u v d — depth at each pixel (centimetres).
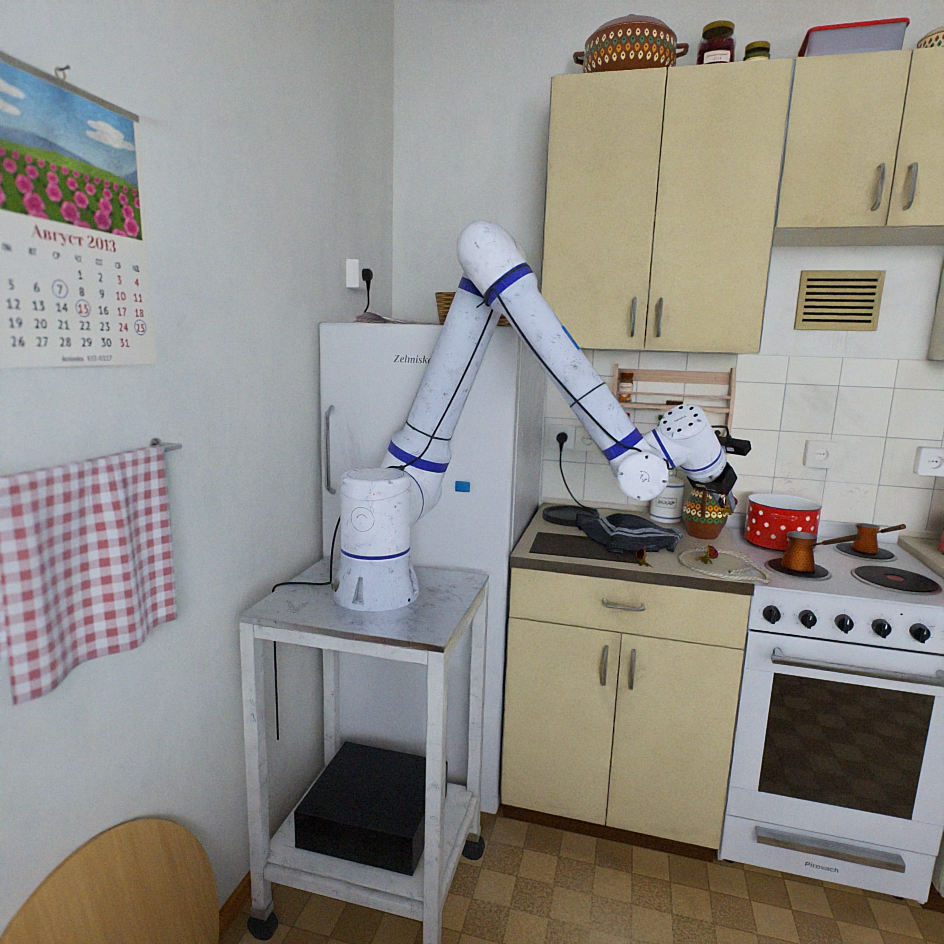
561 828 185.0
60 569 94.3
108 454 107.1
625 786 169.8
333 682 173.2
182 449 124.7
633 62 167.1
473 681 162.4
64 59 93.4
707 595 154.9
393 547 137.1
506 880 167.1
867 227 157.5
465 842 172.6
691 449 136.3
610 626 162.6
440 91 206.6
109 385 106.1
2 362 87.2
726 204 163.1
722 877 170.2
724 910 160.1
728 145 160.5
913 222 153.5
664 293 170.8
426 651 122.8
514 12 196.6
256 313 145.1
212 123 125.7
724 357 198.8
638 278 171.7
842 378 191.4
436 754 126.3
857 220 156.4
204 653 136.5
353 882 139.7
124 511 102.5
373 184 200.8
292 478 166.5
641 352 204.9
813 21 177.5
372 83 194.4
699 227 165.6
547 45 196.0
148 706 121.1
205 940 129.1
